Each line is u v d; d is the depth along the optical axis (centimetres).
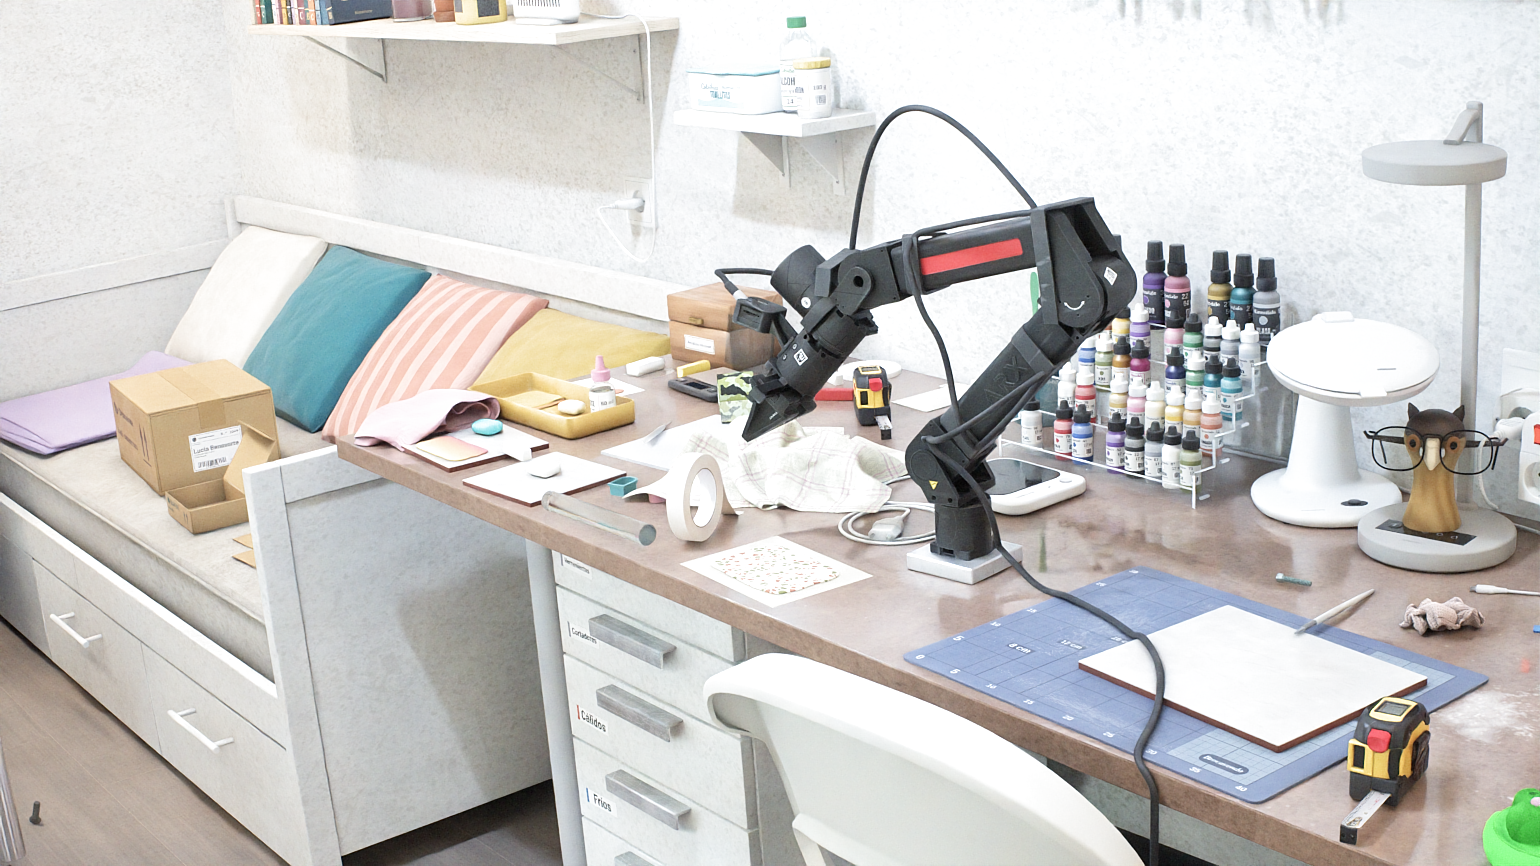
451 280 383.1
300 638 285.0
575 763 272.4
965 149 271.1
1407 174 185.5
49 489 374.5
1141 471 229.8
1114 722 169.2
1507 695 168.4
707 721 240.5
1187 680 174.6
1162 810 270.3
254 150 462.6
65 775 343.2
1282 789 154.7
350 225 418.1
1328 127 222.2
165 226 461.9
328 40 418.2
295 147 443.6
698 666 239.2
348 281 401.1
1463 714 165.6
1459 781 153.8
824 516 228.5
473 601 303.5
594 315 349.8
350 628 290.6
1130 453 229.3
